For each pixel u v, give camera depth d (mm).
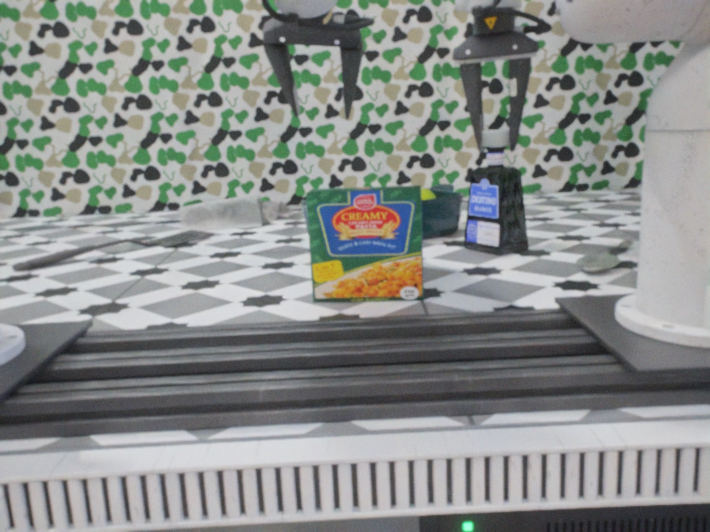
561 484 440
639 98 1564
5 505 434
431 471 436
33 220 1538
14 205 1587
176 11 1493
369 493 436
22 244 1235
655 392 470
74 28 1502
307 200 742
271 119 1547
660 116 490
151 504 434
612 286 781
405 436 453
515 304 728
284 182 1581
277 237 1189
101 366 520
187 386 470
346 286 760
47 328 600
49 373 520
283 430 463
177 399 463
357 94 1533
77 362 528
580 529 814
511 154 1589
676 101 477
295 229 1263
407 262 747
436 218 1093
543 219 1245
